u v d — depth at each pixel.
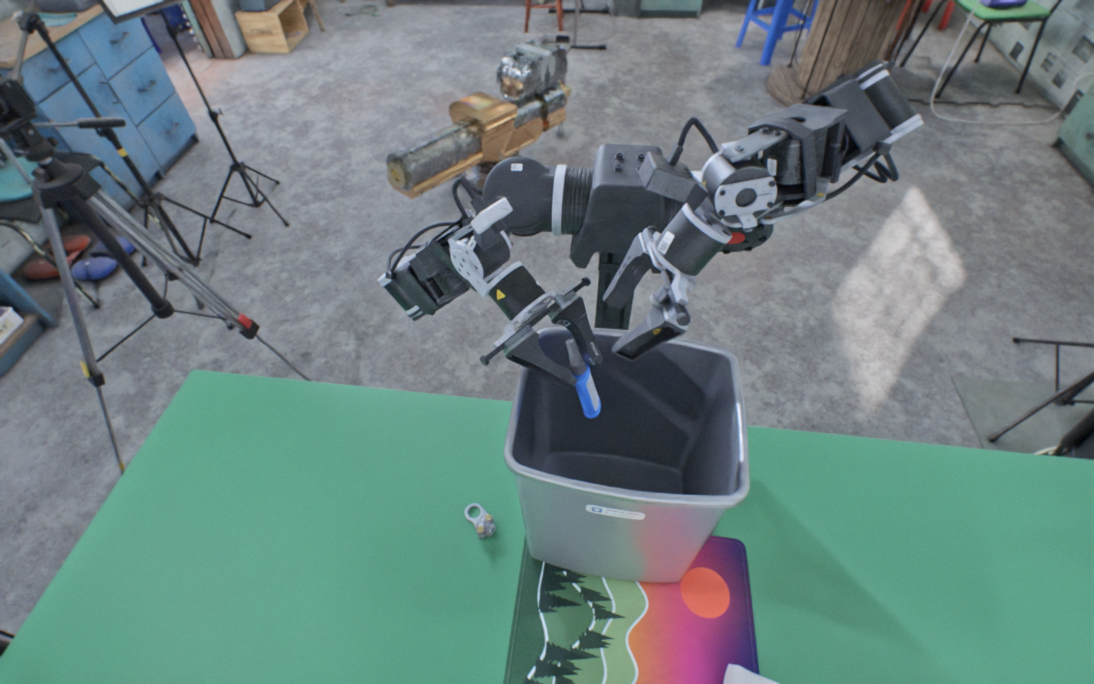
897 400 1.936
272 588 0.820
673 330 0.532
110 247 1.430
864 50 3.000
